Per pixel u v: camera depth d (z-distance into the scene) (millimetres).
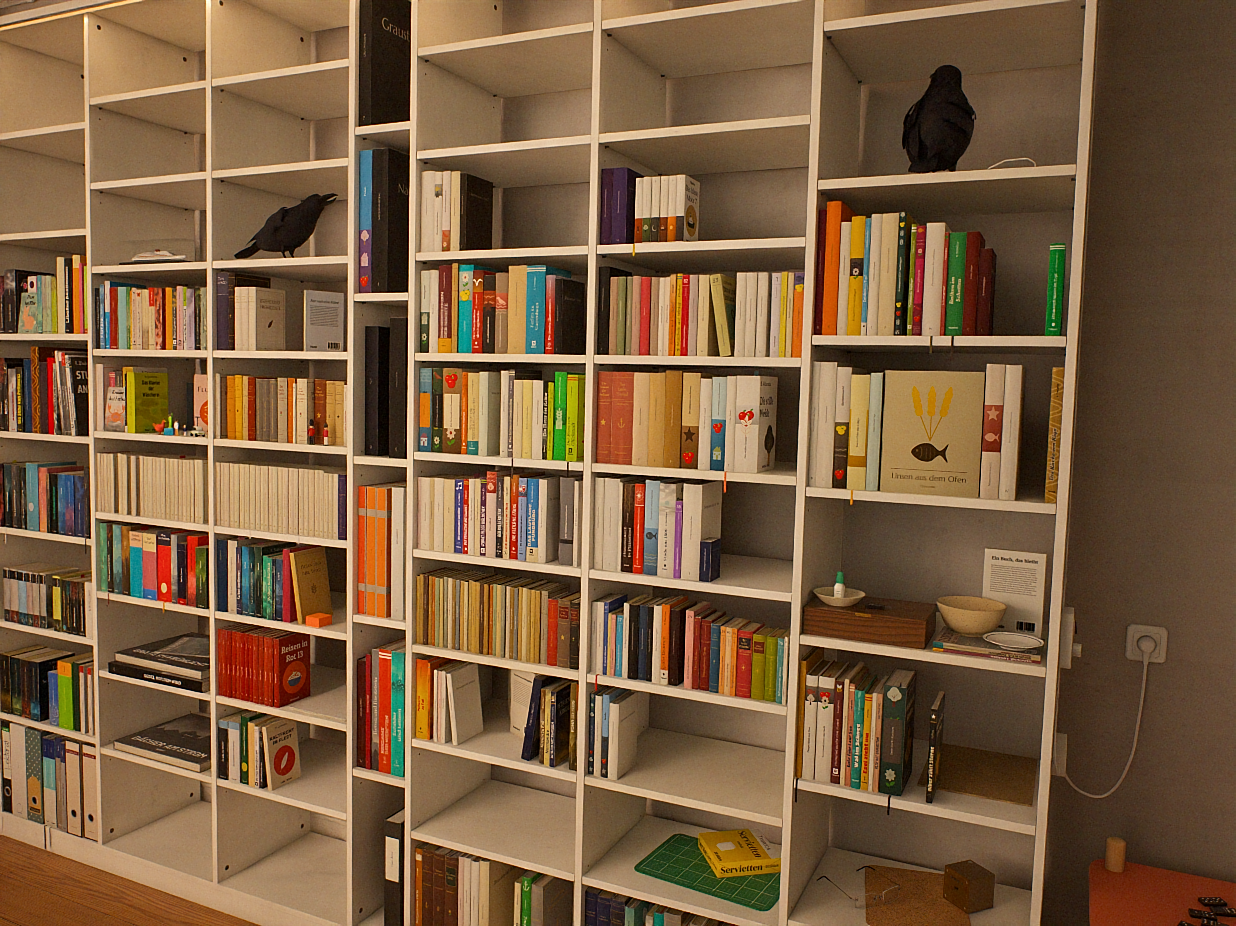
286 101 2846
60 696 3163
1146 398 2160
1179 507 2146
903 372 1985
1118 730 2224
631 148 2270
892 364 2389
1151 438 2161
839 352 2289
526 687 2554
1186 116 2094
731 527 2590
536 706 2402
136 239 3099
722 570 2333
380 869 2779
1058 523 1862
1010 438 1906
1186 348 2121
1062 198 2040
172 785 3344
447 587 2495
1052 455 1872
